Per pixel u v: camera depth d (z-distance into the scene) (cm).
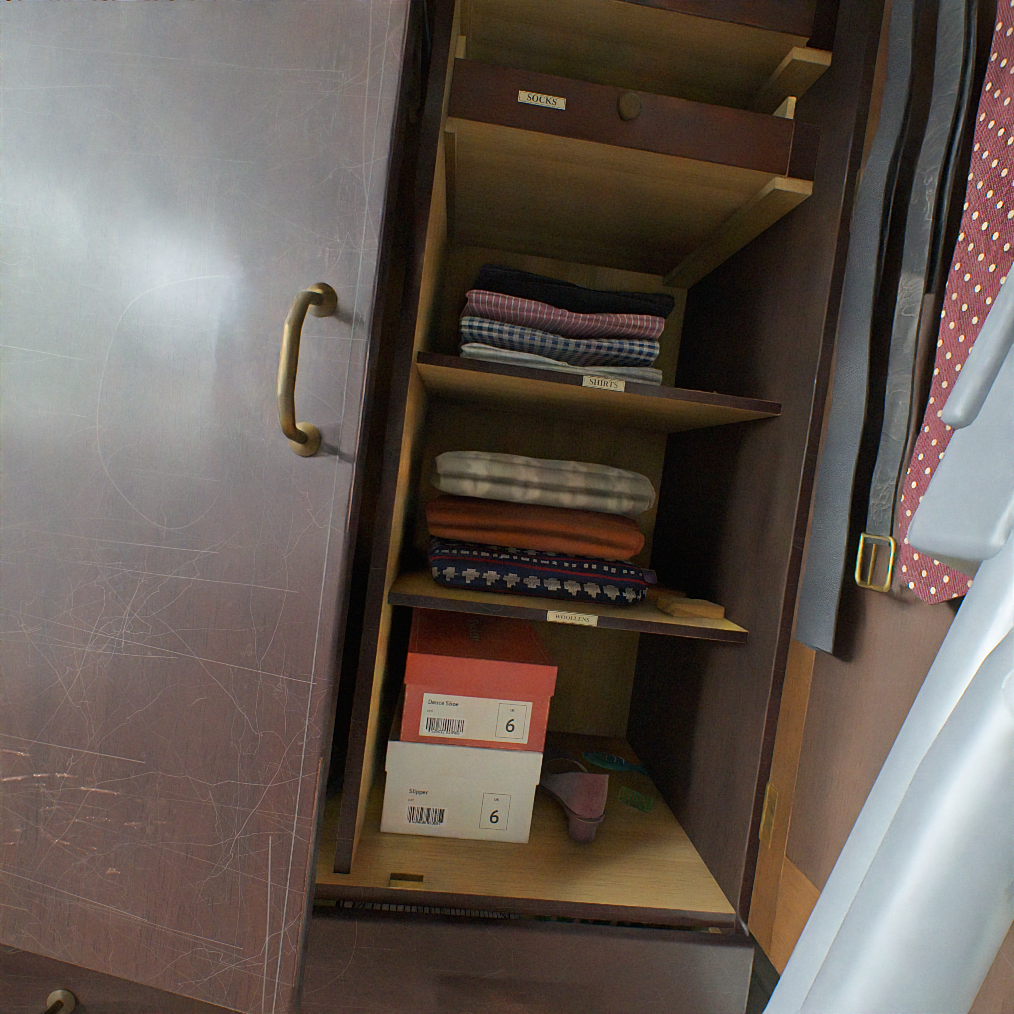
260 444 52.0
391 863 73.4
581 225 97.0
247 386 52.1
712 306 102.9
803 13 72.7
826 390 70.0
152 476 53.7
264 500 52.1
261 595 52.3
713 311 102.2
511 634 92.8
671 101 73.3
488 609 74.9
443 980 68.1
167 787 54.1
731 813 76.4
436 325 105.3
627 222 93.8
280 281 51.4
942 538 10.0
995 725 6.3
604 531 79.3
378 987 67.6
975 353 10.6
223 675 53.0
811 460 70.3
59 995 64.7
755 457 81.6
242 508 52.4
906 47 58.4
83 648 55.1
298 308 47.4
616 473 80.7
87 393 54.5
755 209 81.2
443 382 86.0
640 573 81.8
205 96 52.1
